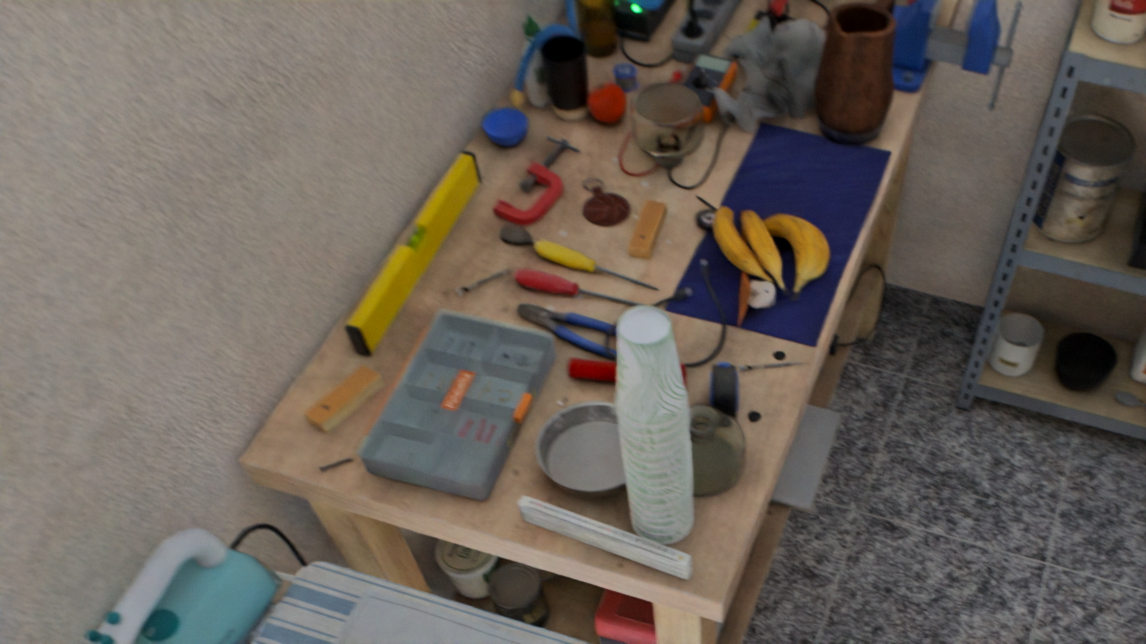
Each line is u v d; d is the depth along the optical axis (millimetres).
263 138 1192
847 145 1628
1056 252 2065
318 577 1232
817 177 1588
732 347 1408
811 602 2233
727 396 1293
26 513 1023
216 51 1088
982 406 2525
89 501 1096
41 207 942
